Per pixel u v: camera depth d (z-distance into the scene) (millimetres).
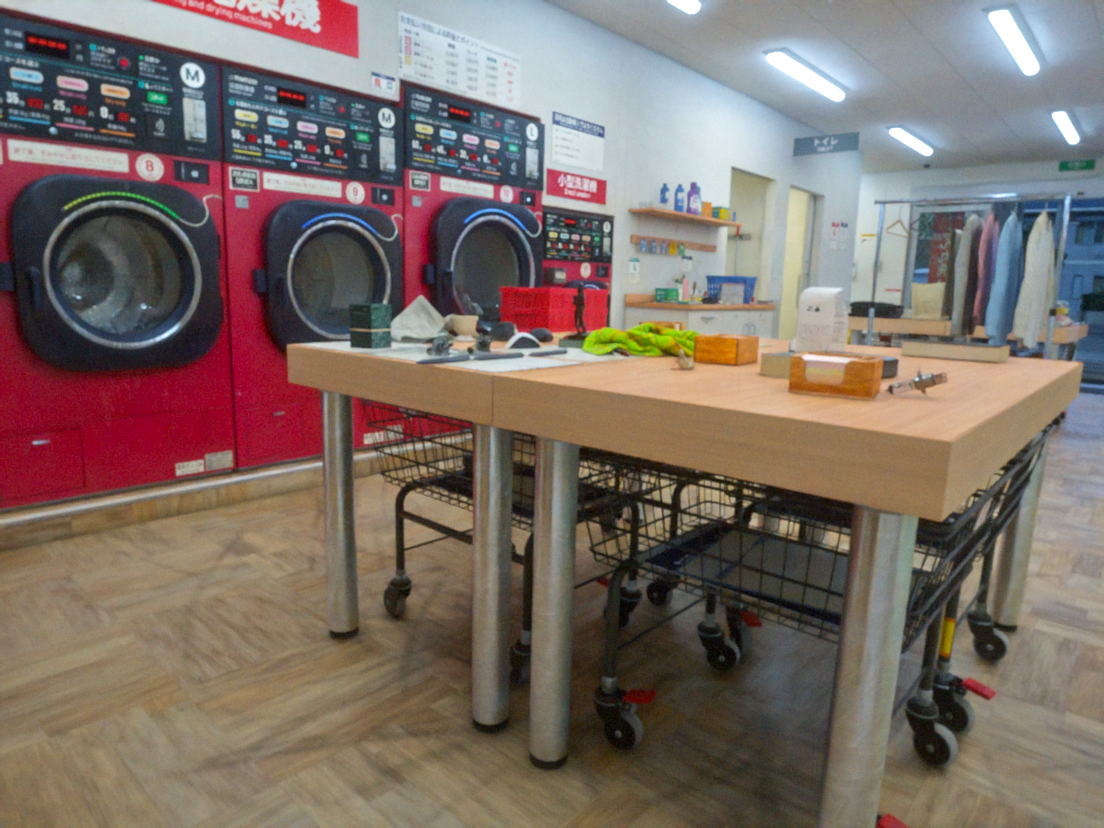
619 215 4894
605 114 4633
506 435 1388
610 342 1771
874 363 1066
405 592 2003
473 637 1477
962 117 6381
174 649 1790
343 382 1606
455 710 1574
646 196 5097
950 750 1377
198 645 1815
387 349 1676
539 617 1332
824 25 4332
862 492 858
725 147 5821
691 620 2041
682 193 5114
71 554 2379
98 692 1587
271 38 2953
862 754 947
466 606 2093
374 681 1680
